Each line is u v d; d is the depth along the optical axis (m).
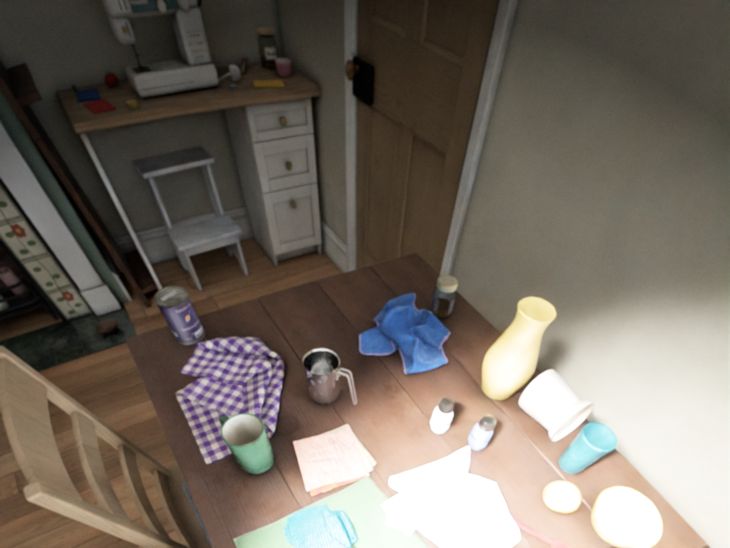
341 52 1.278
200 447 0.649
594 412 1.120
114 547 1.324
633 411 1.007
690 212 0.696
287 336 0.785
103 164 1.596
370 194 1.567
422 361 0.755
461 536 0.606
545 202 0.936
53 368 1.664
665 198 0.719
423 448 0.683
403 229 1.493
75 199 1.380
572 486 0.628
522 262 1.084
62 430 1.522
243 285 1.999
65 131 1.445
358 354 0.775
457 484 0.625
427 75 1.036
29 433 0.505
